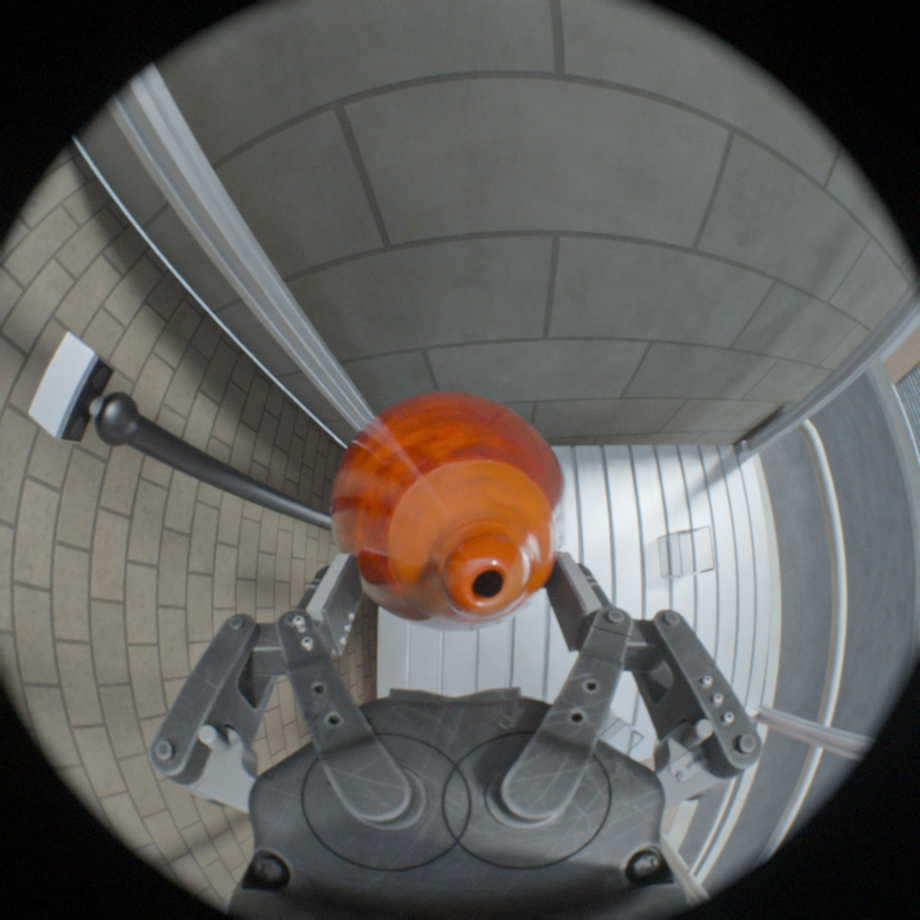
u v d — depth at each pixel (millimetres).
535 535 91
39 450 89
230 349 386
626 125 125
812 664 683
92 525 153
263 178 173
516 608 96
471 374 538
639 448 543
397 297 368
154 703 158
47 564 85
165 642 215
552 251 295
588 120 132
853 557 802
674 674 54
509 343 459
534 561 88
